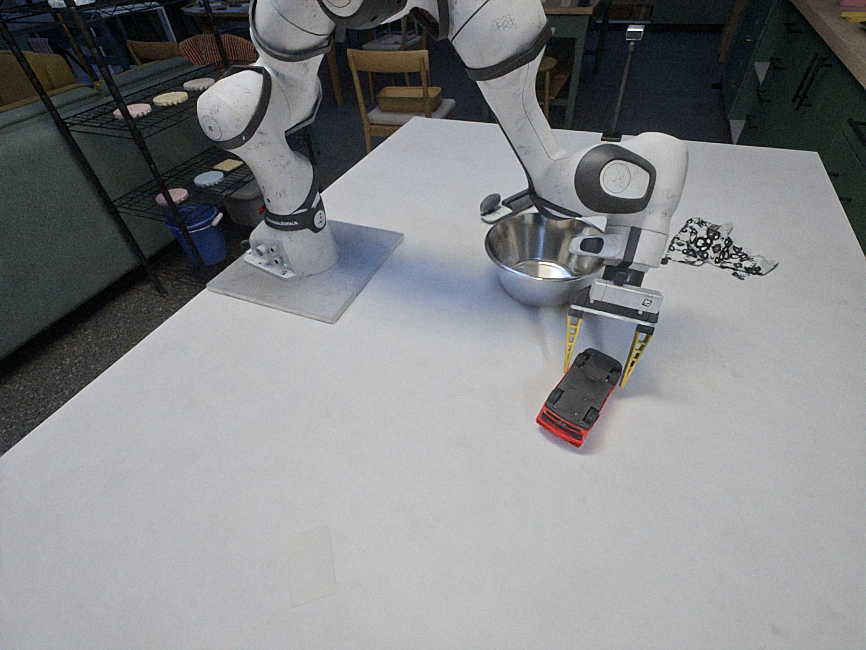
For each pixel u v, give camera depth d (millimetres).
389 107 2504
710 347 767
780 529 546
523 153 672
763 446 627
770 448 625
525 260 969
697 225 1012
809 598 492
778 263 923
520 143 663
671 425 661
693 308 840
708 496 581
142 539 585
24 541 592
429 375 760
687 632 477
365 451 660
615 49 4981
